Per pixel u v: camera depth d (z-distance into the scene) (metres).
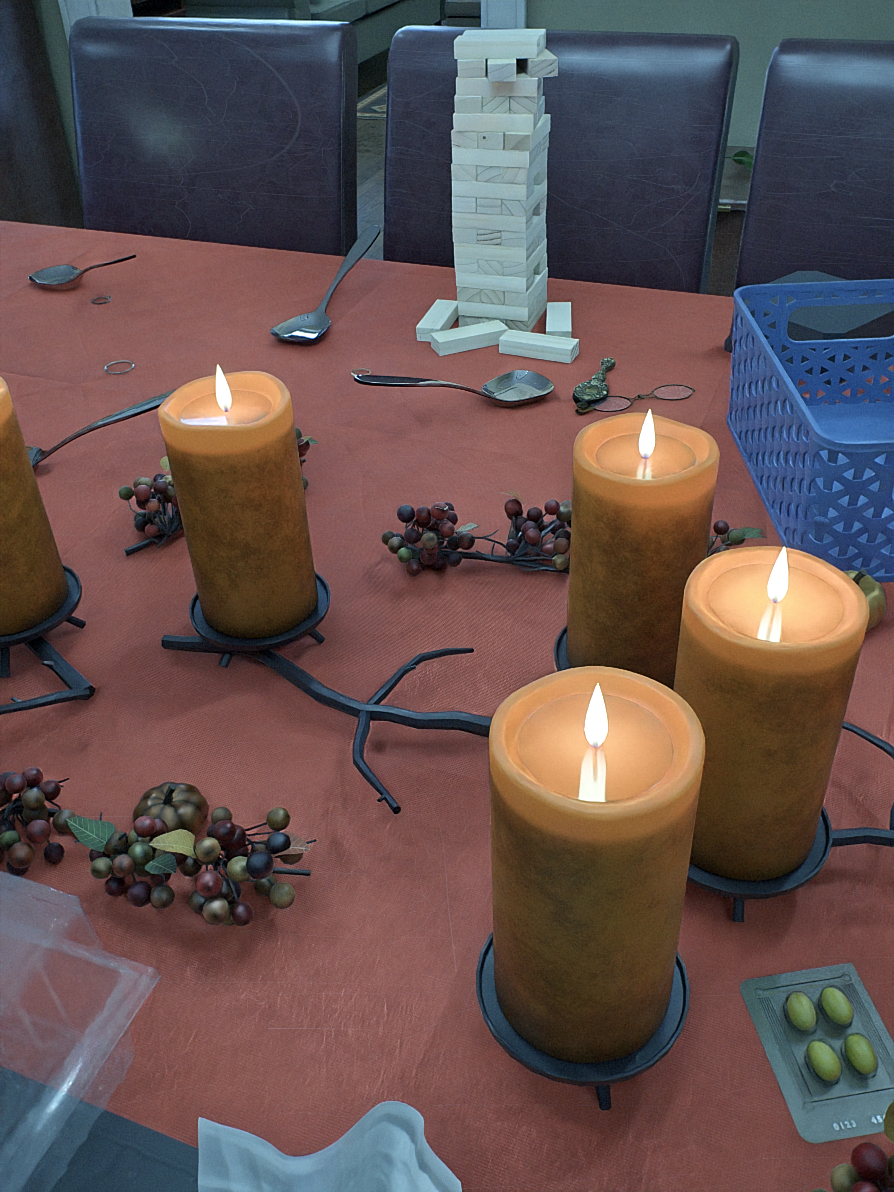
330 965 0.524
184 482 0.624
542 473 0.889
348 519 0.844
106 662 0.716
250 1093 0.474
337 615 0.747
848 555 0.739
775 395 0.782
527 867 0.384
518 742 0.389
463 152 1.022
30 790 0.566
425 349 1.094
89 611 0.762
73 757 0.645
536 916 0.396
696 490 0.552
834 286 0.893
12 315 1.211
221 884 0.517
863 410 0.940
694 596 0.465
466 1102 0.467
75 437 0.907
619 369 1.039
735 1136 0.451
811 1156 0.443
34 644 0.701
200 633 0.688
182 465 0.616
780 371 0.764
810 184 1.160
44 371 1.088
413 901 0.552
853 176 1.141
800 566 0.483
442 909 0.548
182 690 0.690
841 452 0.687
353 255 1.180
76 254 1.367
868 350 0.924
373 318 1.163
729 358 1.049
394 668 0.699
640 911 0.387
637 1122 0.457
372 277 1.260
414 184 1.332
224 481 0.613
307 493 0.878
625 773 0.375
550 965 0.408
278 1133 0.459
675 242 1.242
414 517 0.771
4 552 0.656
